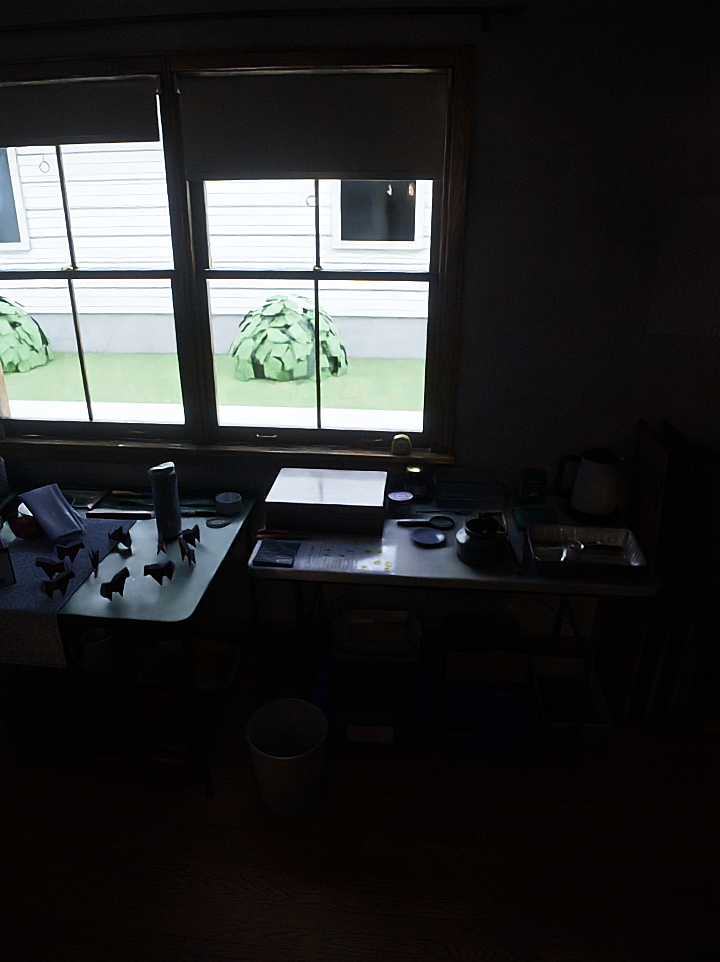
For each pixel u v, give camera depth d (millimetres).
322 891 1717
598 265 2050
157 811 1945
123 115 1976
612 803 1977
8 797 1971
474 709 2215
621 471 2321
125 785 2032
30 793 1989
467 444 2332
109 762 2010
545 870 1771
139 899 1682
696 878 1734
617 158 1921
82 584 1843
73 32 1905
